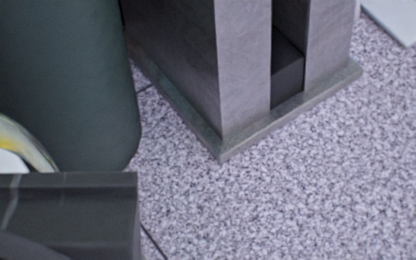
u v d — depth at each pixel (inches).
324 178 51.76
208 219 50.44
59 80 43.33
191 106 53.97
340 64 54.54
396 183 51.32
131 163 53.03
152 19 51.87
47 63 41.99
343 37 52.36
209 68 47.56
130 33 57.52
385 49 57.57
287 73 51.55
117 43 45.69
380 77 56.17
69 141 47.58
